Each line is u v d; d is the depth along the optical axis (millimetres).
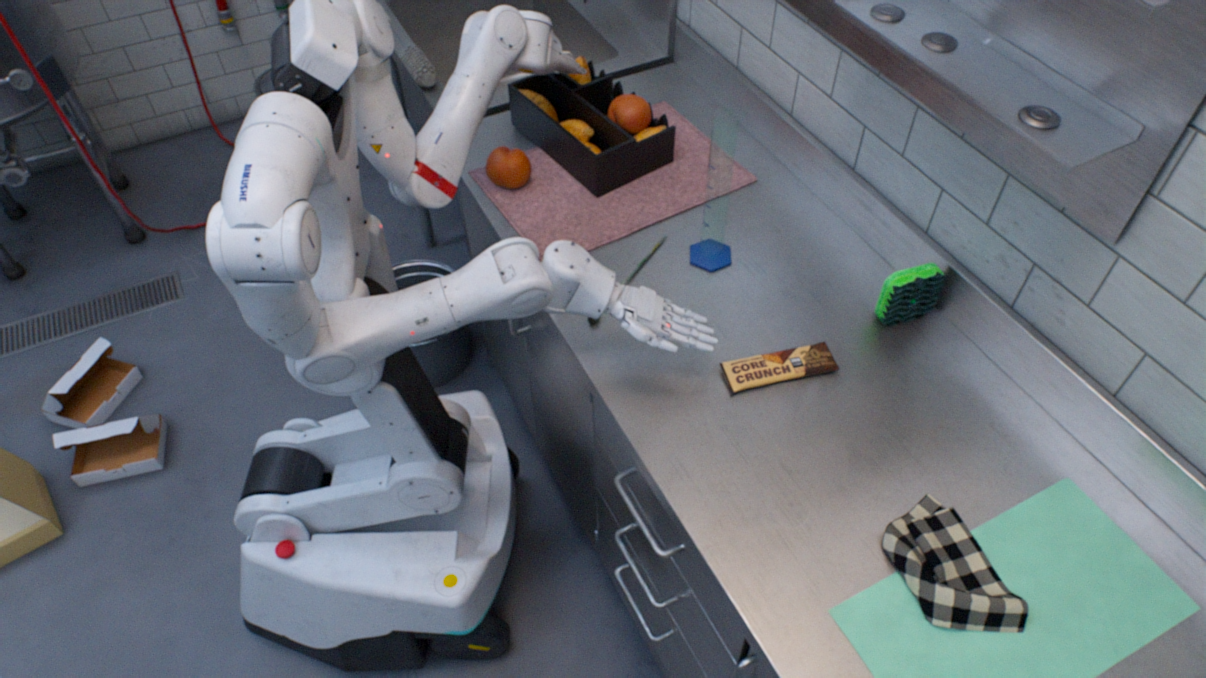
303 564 1715
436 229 2964
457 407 1759
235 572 2109
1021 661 1051
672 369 1371
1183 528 1152
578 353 1396
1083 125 1040
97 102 3134
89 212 3046
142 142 3313
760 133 1762
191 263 2861
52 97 2247
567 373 1613
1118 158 1053
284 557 1710
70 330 2661
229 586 2084
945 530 1160
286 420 2419
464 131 1418
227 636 2001
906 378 1354
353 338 1162
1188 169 990
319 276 1229
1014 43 1130
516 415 2422
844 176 1556
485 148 1776
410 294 1194
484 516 1870
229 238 925
